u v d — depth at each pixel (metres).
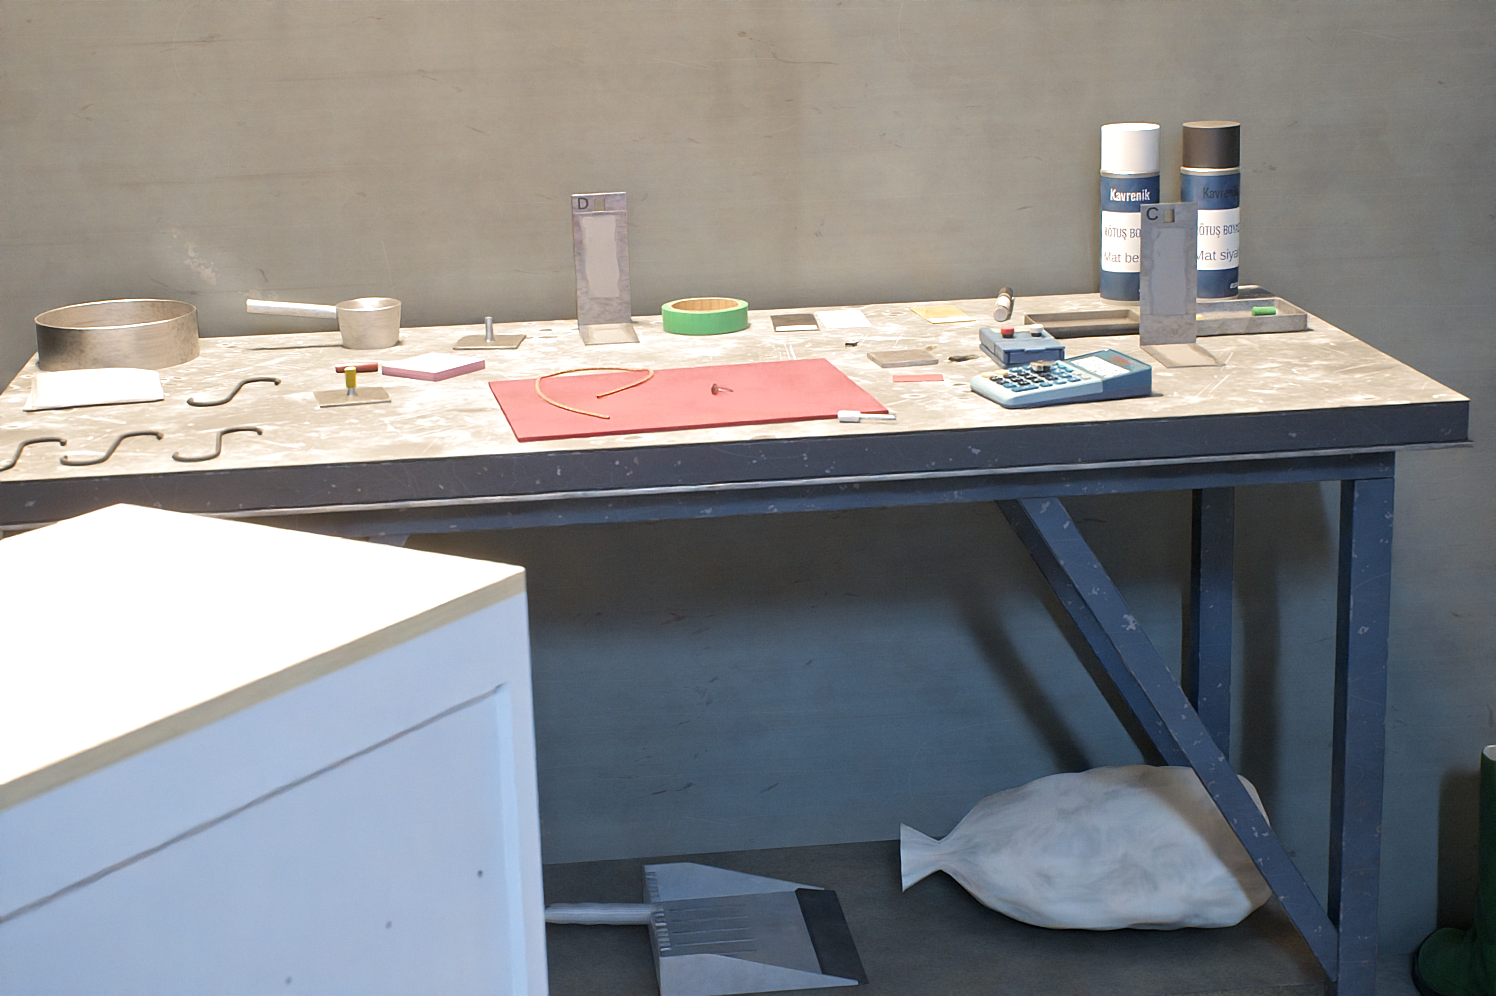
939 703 3.052
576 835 3.045
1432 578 3.080
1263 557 3.049
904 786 3.075
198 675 1.554
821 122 2.858
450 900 1.755
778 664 3.017
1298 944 2.665
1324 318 2.981
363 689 1.632
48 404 2.488
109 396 2.514
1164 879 2.620
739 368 2.555
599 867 2.926
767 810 3.063
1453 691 3.121
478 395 2.490
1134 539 3.025
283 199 2.815
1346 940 2.520
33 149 2.772
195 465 2.240
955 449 2.294
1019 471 2.302
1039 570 3.022
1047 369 2.410
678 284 2.887
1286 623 3.074
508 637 1.756
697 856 2.948
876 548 2.993
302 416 2.422
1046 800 2.726
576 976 2.645
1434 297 2.989
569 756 3.018
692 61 2.825
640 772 3.033
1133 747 3.094
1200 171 2.810
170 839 1.516
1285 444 2.327
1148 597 3.046
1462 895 3.194
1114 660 2.959
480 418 2.389
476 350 2.715
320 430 2.360
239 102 2.783
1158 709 2.439
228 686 1.532
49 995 1.448
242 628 1.646
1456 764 3.147
